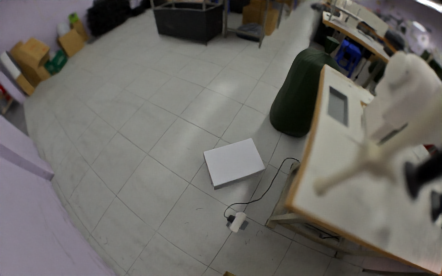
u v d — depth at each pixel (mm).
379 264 554
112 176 1059
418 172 77
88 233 841
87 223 877
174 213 941
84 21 2382
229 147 1009
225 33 1871
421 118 56
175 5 1845
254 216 917
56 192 974
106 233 856
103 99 1457
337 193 249
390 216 197
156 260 792
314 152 294
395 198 215
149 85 1499
